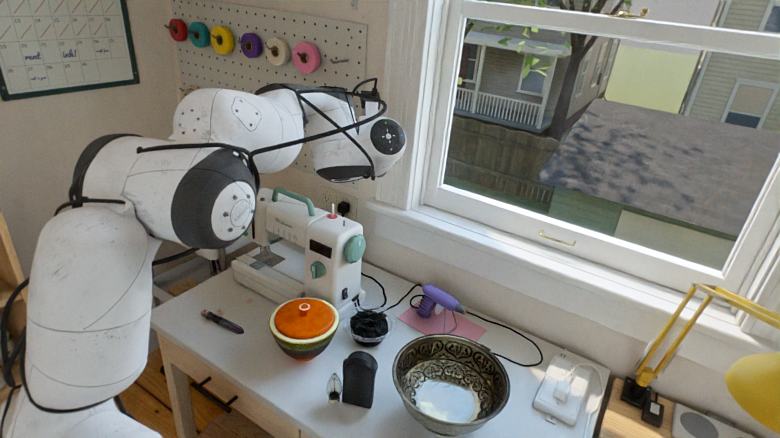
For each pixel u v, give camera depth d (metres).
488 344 1.260
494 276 1.322
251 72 1.549
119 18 1.572
